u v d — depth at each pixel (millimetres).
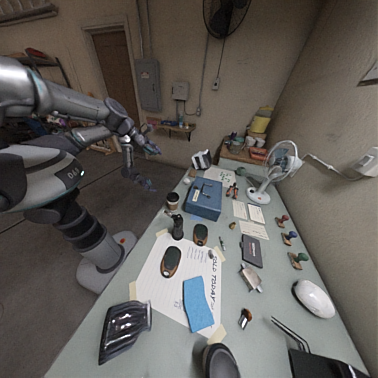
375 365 257
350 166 389
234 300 334
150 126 311
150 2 1259
